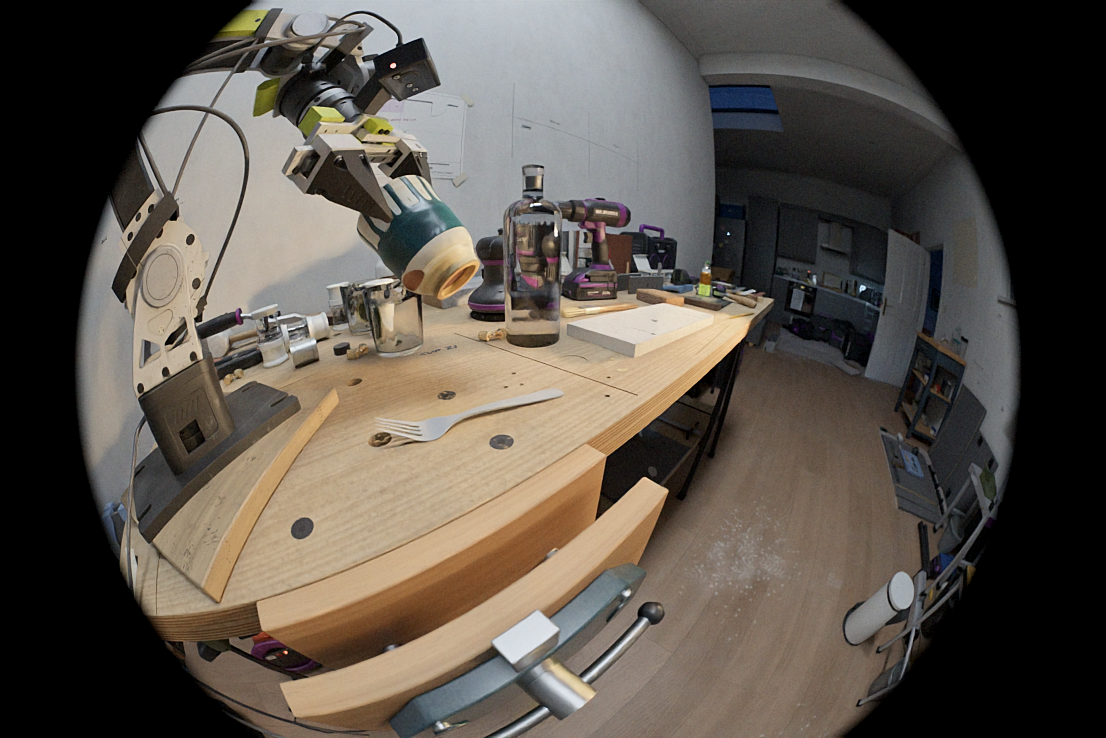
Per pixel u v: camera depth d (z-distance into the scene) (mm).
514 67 656
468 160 730
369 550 114
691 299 695
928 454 840
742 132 2704
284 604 68
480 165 762
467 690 67
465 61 549
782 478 1163
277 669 108
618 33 815
